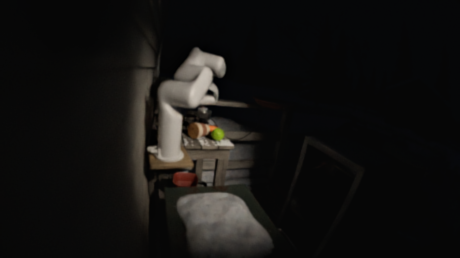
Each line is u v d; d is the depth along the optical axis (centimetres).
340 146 100.6
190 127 104.3
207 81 70.0
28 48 5.1
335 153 89.3
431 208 135.4
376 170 76.7
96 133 18.4
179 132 72.3
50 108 9.0
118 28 10.2
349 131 186.7
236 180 201.9
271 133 193.9
